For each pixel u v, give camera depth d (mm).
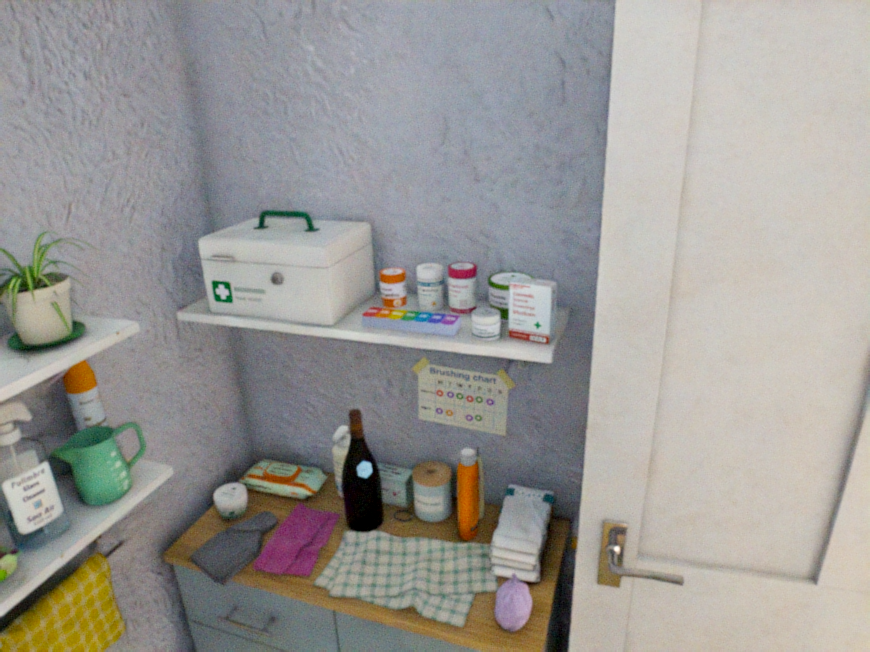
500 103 1112
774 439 943
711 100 795
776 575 1029
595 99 1056
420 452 1472
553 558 1280
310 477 1507
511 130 1124
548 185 1138
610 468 1025
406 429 1460
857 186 784
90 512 1000
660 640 1151
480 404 1363
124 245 1190
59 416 1086
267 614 1296
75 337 955
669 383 956
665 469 1013
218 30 1246
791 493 968
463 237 1233
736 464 976
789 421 926
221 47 1258
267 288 1174
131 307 1222
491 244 1218
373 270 1300
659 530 1060
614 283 907
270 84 1251
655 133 815
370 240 1271
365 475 1322
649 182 841
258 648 1356
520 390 1317
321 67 1201
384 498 1465
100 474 1000
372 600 1187
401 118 1185
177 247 1328
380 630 1189
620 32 782
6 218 957
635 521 1050
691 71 776
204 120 1336
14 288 845
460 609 1159
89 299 1124
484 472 1430
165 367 1329
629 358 944
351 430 1308
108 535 1217
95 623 1104
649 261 881
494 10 1057
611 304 920
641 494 1027
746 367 913
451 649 1141
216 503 1414
